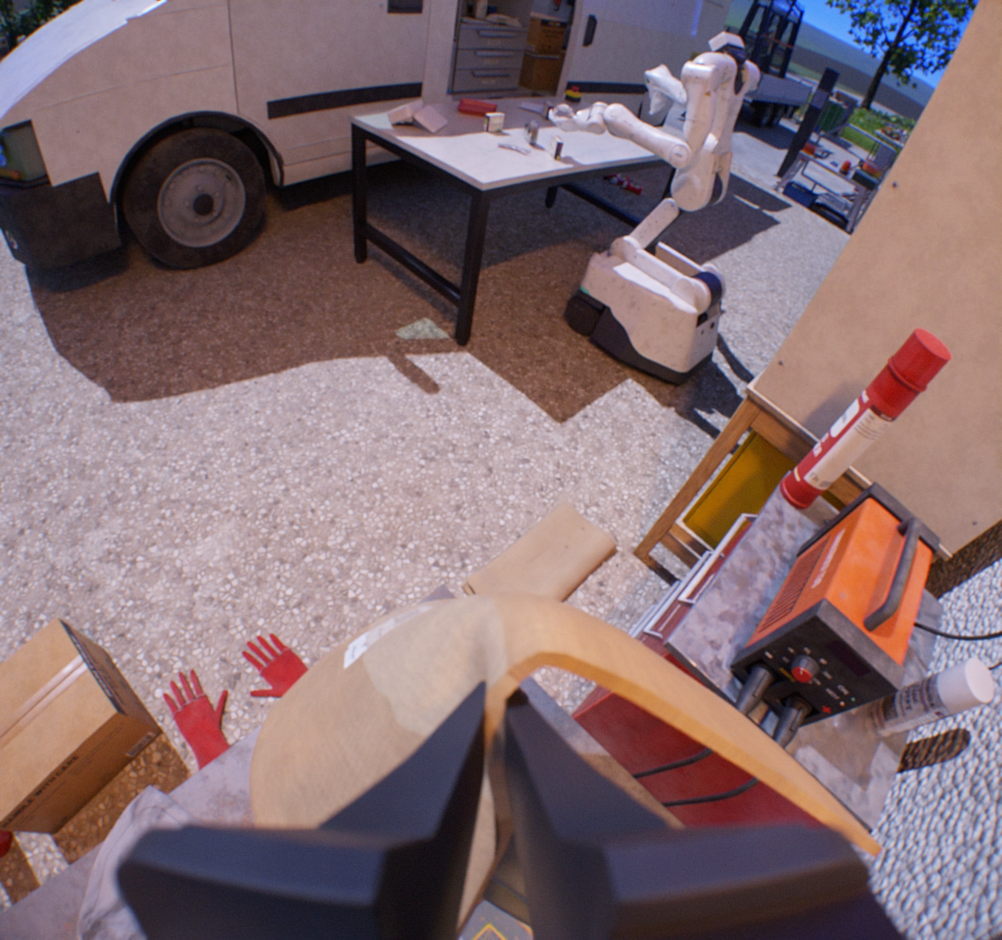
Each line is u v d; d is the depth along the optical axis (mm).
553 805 65
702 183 1655
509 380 2022
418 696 140
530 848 75
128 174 1690
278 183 2172
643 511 1734
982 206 549
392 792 67
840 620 505
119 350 1773
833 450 776
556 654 99
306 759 173
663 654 736
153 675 1123
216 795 367
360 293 2218
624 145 2102
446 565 1484
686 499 1329
